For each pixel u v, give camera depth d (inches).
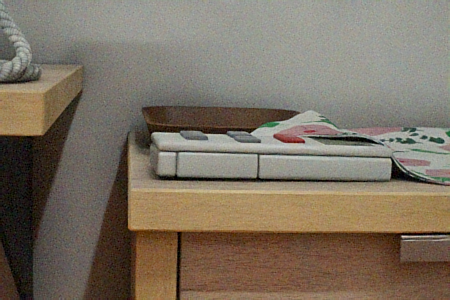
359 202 21.00
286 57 33.12
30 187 31.94
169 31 32.58
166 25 32.54
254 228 20.81
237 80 33.04
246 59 32.98
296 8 32.95
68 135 32.65
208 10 32.63
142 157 25.74
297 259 21.99
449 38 33.67
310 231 20.98
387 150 22.53
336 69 33.37
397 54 33.54
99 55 32.42
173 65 32.74
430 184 22.46
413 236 21.25
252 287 21.96
